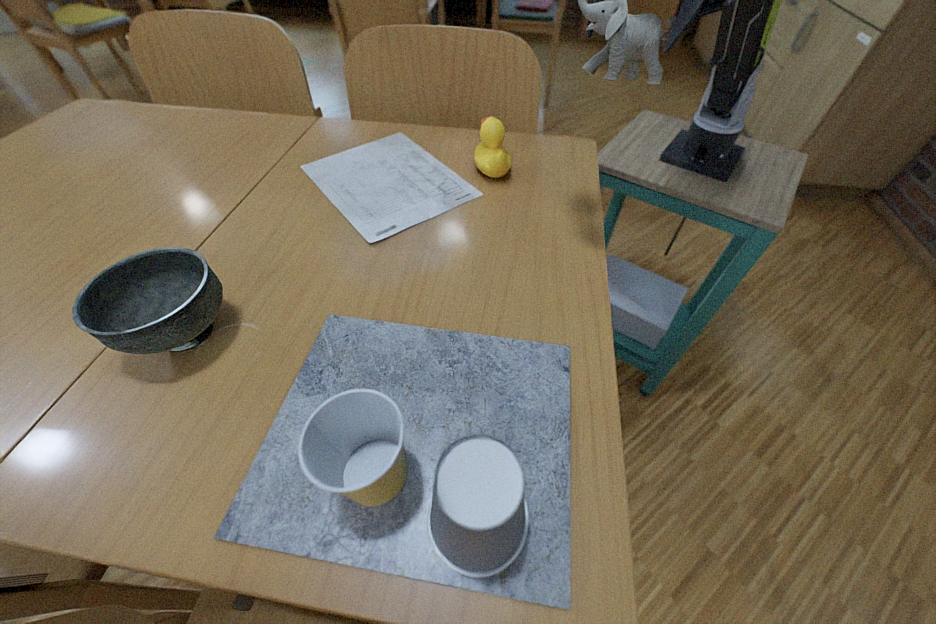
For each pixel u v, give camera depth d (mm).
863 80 1502
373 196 635
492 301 491
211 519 331
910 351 1324
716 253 1641
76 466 359
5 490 346
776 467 1075
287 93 882
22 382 415
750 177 784
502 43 744
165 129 786
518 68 760
